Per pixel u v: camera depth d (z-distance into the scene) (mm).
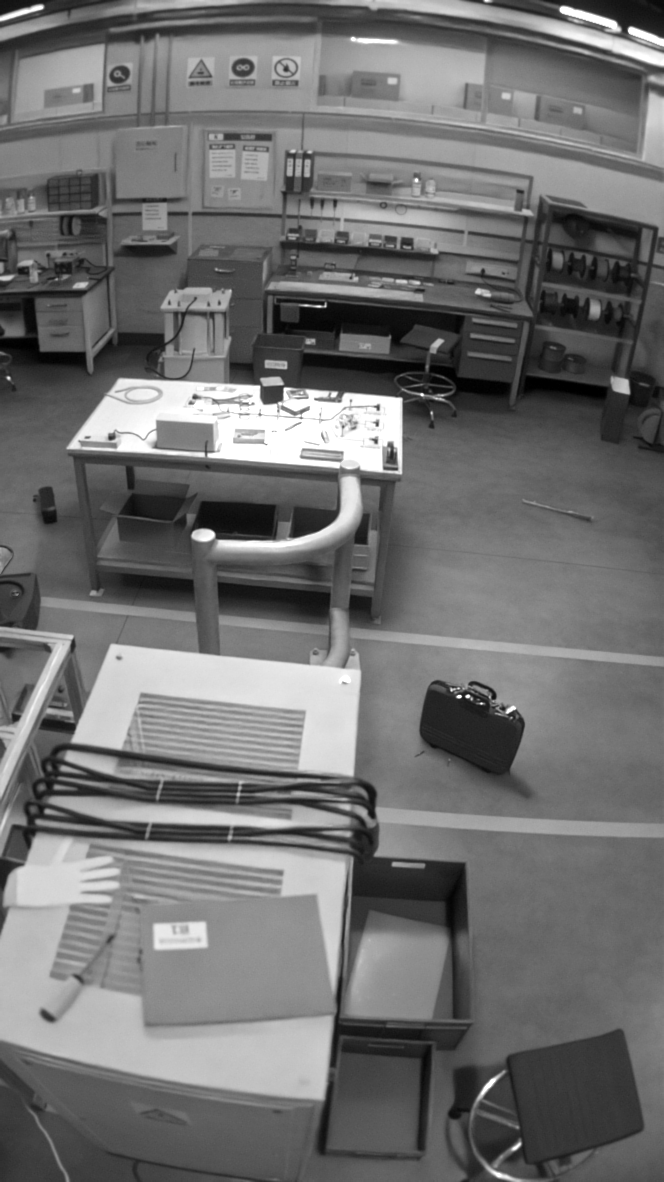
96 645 3679
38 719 2019
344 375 6298
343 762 1623
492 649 3800
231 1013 1167
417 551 4407
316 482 4932
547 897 2738
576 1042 1775
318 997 1199
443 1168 1915
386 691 3548
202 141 5494
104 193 5808
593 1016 2343
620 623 4007
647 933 2599
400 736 3343
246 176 5659
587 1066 1712
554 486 5084
